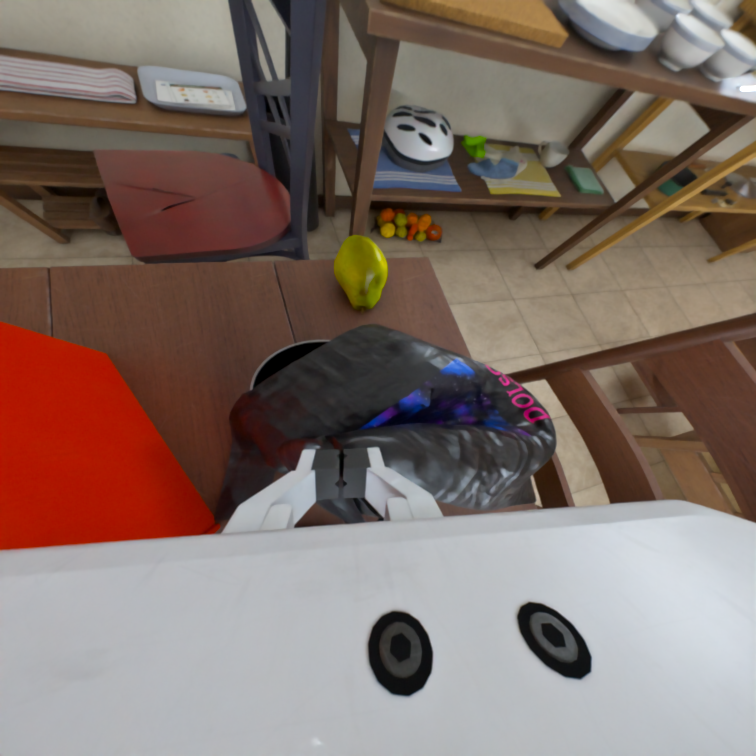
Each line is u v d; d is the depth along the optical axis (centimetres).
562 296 143.8
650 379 114.2
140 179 59.3
